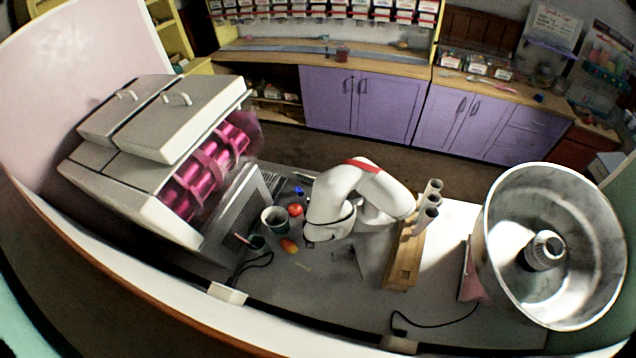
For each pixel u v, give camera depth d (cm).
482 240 51.2
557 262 48.8
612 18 76.6
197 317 21.9
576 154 152.7
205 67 195.5
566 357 30.2
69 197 59.5
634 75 100.4
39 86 41.4
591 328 36.3
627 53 80.6
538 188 67.8
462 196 189.7
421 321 70.0
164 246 93.3
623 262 35.8
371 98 189.6
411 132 204.7
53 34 38.1
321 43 200.5
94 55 54.2
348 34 196.8
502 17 137.3
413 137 212.3
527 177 65.3
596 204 53.1
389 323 70.8
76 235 32.8
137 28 63.7
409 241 77.7
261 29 215.0
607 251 45.3
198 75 64.8
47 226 21.2
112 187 45.6
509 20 136.6
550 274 55.5
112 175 48.5
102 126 53.0
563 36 119.9
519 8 126.0
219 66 219.6
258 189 86.3
